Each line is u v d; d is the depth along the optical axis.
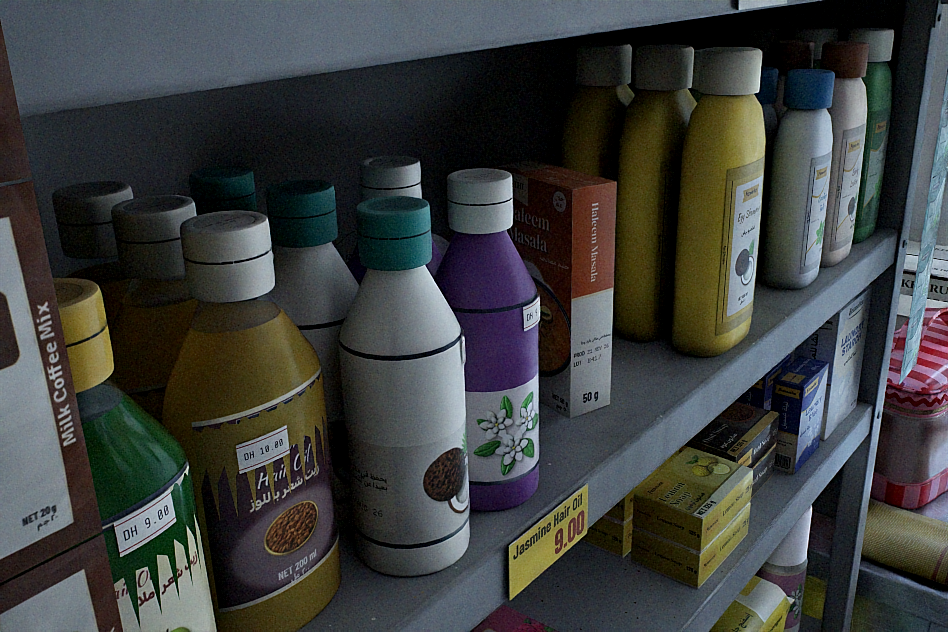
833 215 0.774
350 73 0.720
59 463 0.216
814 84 0.693
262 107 0.661
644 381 0.593
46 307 0.207
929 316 1.248
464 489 0.415
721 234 0.590
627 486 0.529
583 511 0.487
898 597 1.089
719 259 0.596
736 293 0.617
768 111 0.733
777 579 0.935
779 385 0.821
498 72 0.865
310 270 0.408
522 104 0.905
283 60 0.276
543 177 0.524
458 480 0.407
